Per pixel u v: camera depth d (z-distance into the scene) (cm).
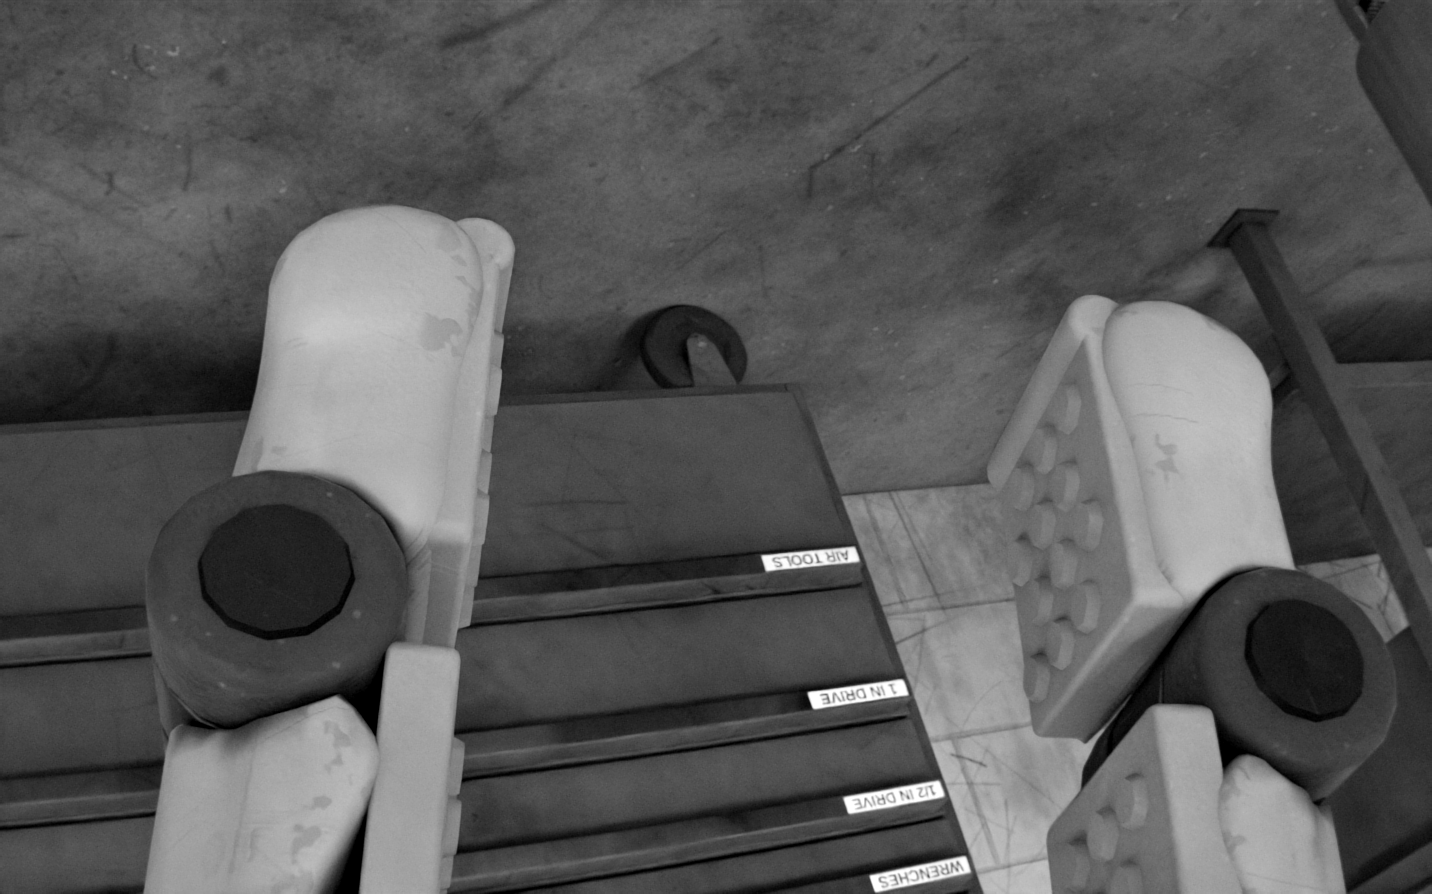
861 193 207.6
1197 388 10.4
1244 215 233.8
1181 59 199.9
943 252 223.4
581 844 164.0
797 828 172.8
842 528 197.5
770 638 186.9
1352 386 239.0
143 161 169.4
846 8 178.1
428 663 8.8
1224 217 234.1
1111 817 9.6
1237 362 10.7
